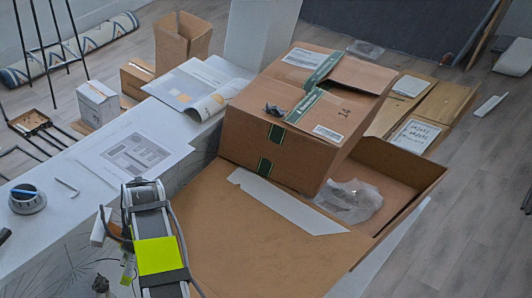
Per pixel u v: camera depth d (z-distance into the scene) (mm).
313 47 1264
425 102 3247
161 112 1185
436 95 3301
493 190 2728
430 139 2959
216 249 1101
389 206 1259
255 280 1043
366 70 1191
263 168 1159
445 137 3049
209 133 1176
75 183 992
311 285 1013
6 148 2850
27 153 2816
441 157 2923
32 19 3392
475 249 2432
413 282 2278
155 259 568
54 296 1071
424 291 2244
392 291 2237
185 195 1199
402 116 3131
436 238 2476
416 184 1305
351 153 1396
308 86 1149
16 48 3394
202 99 1169
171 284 547
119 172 1020
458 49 3483
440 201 2664
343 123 1043
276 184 1166
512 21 3799
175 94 1234
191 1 4315
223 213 1149
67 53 3467
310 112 1060
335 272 1020
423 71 3580
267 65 1339
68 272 1056
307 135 1016
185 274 546
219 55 3727
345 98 1132
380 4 3620
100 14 3856
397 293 2230
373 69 1196
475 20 3327
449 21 3417
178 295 537
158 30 2688
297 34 3964
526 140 3031
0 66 3368
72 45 3494
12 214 920
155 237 598
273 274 1042
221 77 1296
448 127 3060
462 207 2634
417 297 2219
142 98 3215
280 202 1136
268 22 1204
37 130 2977
